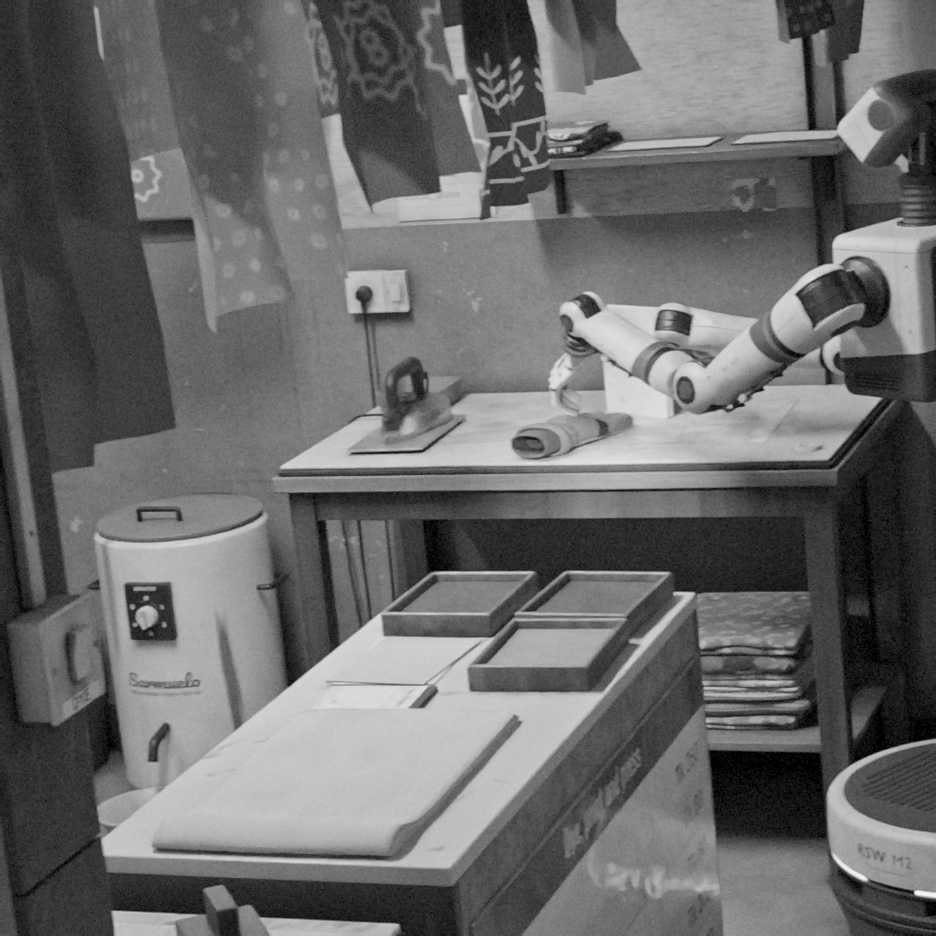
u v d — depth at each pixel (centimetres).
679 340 479.7
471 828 295.0
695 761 371.9
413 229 552.0
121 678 555.2
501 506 495.5
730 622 509.6
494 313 550.9
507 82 321.4
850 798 460.8
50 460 218.5
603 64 360.6
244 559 547.9
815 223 521.9
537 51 332.8
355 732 325.5
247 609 549.7
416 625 367.4
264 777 312.3
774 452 478.9
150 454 584.9
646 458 483.9
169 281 573.0
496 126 320.9
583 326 472.1
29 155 215.7
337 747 320.7
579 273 542.8
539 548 560.6
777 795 539.1
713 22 521.1
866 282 432.0
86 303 228.1
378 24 285.9
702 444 490.0
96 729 592.8
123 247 230.2
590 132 519.0
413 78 289.1
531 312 548.2
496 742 321.7
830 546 476.2
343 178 554.2
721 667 499.4
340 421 568.2
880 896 448.9
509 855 302.1
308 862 290.0
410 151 290.0
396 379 511.8
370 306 555.9
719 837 520.1
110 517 559.4
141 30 247.3
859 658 543.4
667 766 358.9
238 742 331.5
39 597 194.8
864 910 451.8
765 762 556.1
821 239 524.5
